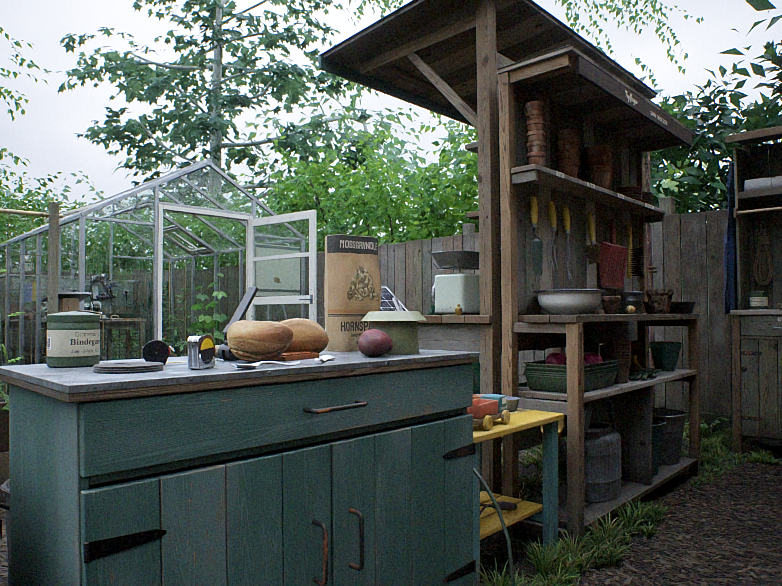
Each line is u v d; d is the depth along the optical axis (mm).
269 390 1136
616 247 2855
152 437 968
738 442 3410
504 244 2268
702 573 1861
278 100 15559
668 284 4217
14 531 1167
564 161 2470
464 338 2420
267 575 1121
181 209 5801
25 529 1108
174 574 987
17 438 1147
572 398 2062
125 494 933
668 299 2803
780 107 4414
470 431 1594
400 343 1520
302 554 1182
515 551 2087
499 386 2341
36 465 1054
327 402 1239
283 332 1265
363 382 1315
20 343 6475
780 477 2926
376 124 20978
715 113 4298
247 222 6390
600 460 2337
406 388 1415
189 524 1010
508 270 2254
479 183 2365
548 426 2014
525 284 2368
